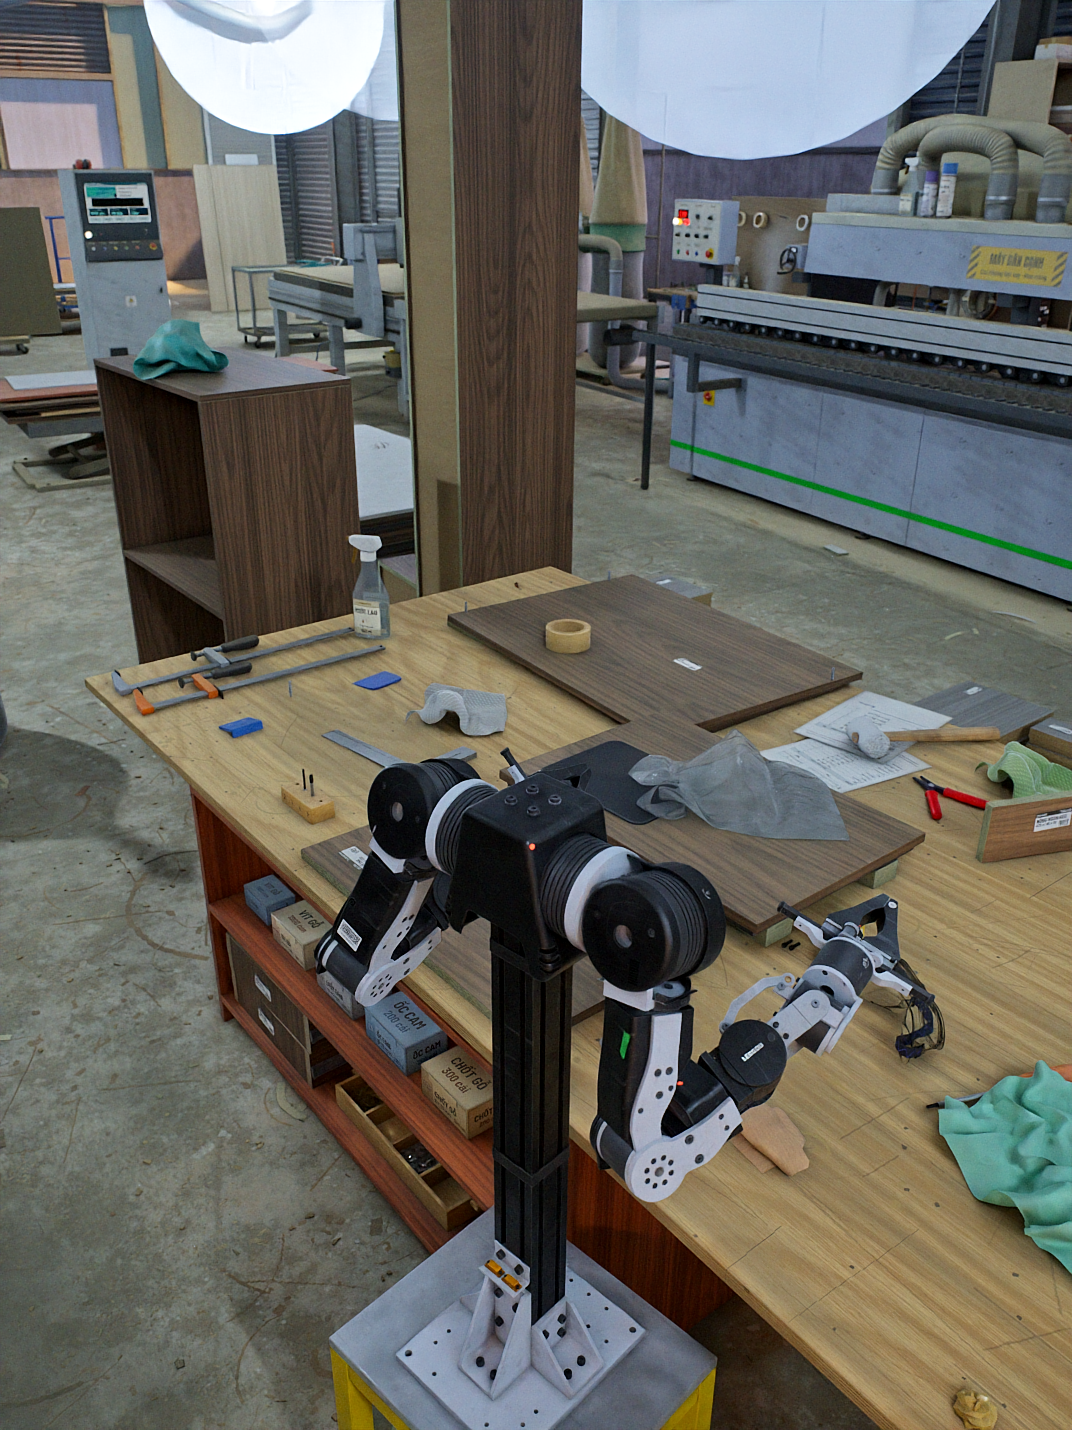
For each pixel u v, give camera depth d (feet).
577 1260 5.149
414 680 8.882
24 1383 6.289
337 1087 7.712
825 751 7.819
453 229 11.238
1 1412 6.143
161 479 12.677
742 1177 4.541
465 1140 6.422
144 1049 8.653
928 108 25.931
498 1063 4.150
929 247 18.099
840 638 16.134
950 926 6.034
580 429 28.688
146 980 9.382
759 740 7.970
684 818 6.554
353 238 28.736
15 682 14.734
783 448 21.304
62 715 13.860
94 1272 6.917
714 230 21.736
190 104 61.429
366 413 30.468
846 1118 4.822
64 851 11.132
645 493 23.166
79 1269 6.936
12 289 39.455
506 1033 4.056
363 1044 7.118
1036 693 14.474
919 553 19.633
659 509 22.102
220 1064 8.511
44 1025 8.892
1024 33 22.222
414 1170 7.078
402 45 11.393
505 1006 4.009
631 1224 5.807
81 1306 6.712
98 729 13.520
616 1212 5.683
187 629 13.468
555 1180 4.359
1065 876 6.458
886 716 8.297
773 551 19.731
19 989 9.278
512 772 4.946
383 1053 7.047
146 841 11.297
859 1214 4.382
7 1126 7.962
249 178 49.817
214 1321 6.626
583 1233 5.567
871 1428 6.072
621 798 6.731
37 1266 6.954
